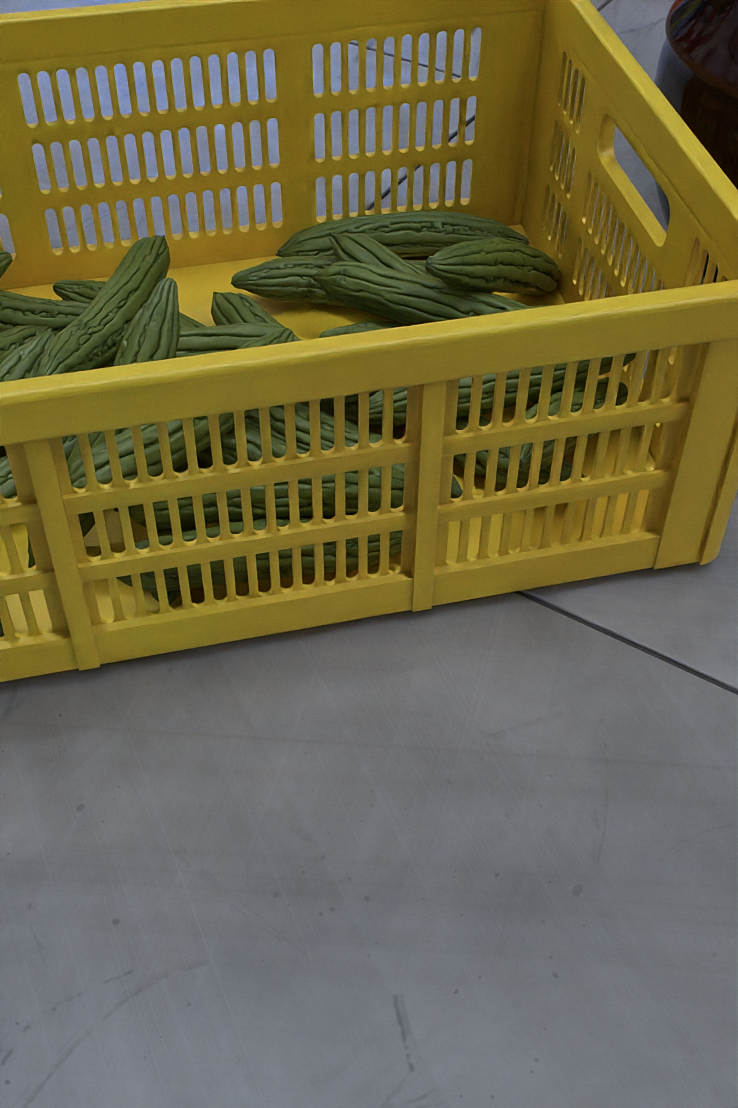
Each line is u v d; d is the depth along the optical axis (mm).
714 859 700
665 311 668
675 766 739
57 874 690
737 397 730
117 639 757
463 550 781
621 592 828
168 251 932
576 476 758
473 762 740
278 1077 619
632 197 865
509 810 719
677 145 776
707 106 934
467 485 742
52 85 906
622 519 850
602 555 806
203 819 713
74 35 886
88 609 742
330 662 787
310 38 925
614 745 749
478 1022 638
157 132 949
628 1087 617
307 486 785
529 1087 617
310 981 651
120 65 1288
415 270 945
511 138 1021
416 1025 636
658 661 790
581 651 795
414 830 709
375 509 807
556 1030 636
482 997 646
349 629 805
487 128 1010
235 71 1283
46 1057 624
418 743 748
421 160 1016
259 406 650
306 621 785
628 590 829
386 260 943
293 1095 613
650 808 720
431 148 1011
